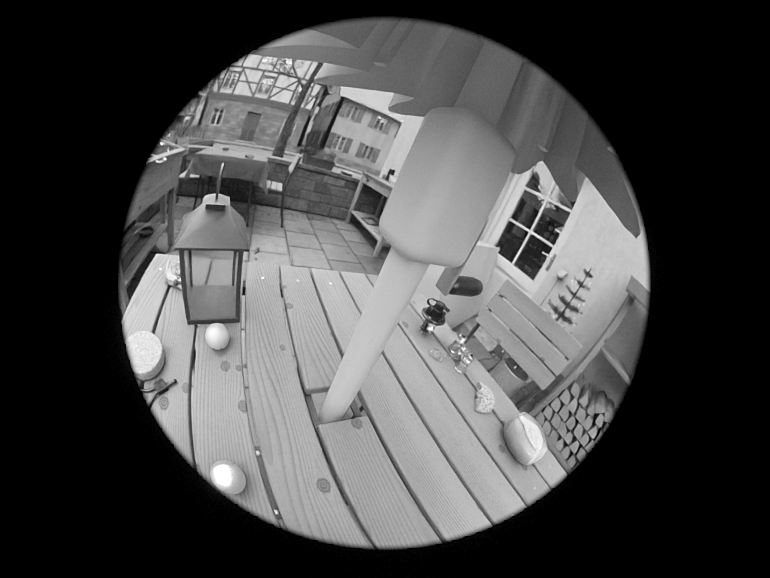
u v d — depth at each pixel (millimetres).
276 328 400
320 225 3121
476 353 1941
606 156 138
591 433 839
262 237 2199
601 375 1148
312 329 439
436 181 147
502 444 340
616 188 151
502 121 221
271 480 181
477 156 139
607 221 1197
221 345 288
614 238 1152
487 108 131
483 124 125
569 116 181
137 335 199
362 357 247
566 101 164
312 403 325
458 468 279
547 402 1176
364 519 176
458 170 142
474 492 240
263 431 234
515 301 840
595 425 842
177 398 197
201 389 232
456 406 406
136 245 963
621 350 1037
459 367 490
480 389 448
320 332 442
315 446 248
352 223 3758
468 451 313
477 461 297
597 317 1268
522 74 178
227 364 289
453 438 332
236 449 193
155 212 1650
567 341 653
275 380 310
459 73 224
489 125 128
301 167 2908
